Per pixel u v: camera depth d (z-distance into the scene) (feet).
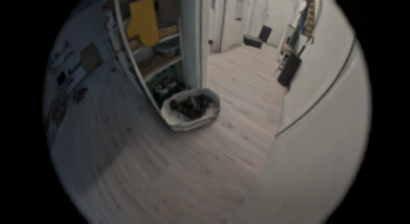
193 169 1.835
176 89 2.873
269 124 2.526
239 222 0.808
